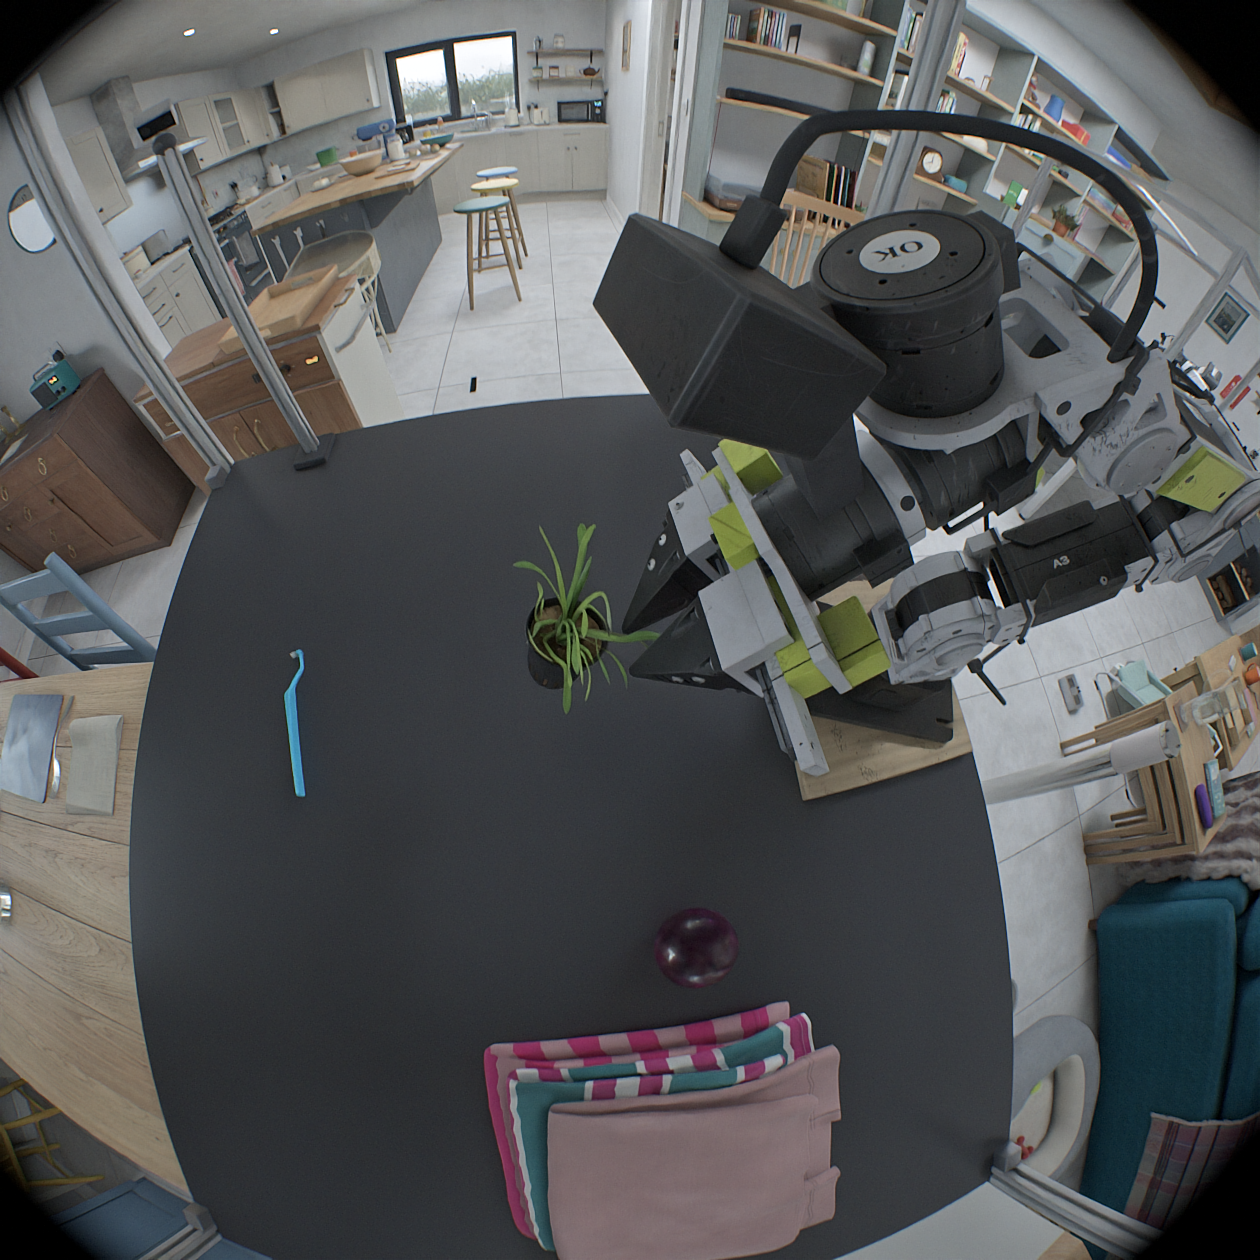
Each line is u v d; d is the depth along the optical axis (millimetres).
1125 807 1108
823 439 98
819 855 379
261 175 2520
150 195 1334
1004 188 1264
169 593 1418
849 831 389
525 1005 316
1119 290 1202
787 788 408
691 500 234
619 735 428
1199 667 969
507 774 408
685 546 223
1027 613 243
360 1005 300
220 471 557
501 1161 236
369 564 503
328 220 1468
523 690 444
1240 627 1475
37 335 638
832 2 536
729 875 373
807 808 399
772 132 1299
